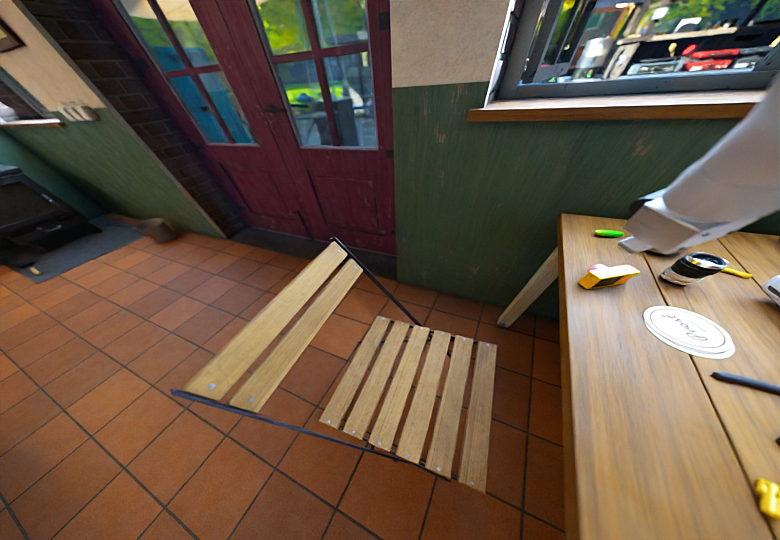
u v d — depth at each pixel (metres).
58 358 1.208
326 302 0.483
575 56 5.089
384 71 0.828
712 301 0.419
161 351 1.195
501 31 0.496
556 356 1.025
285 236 1.990
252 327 0.365
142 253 1.949
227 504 0.739
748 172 0.180
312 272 0.469
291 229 1.921
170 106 1.357
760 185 0.182
